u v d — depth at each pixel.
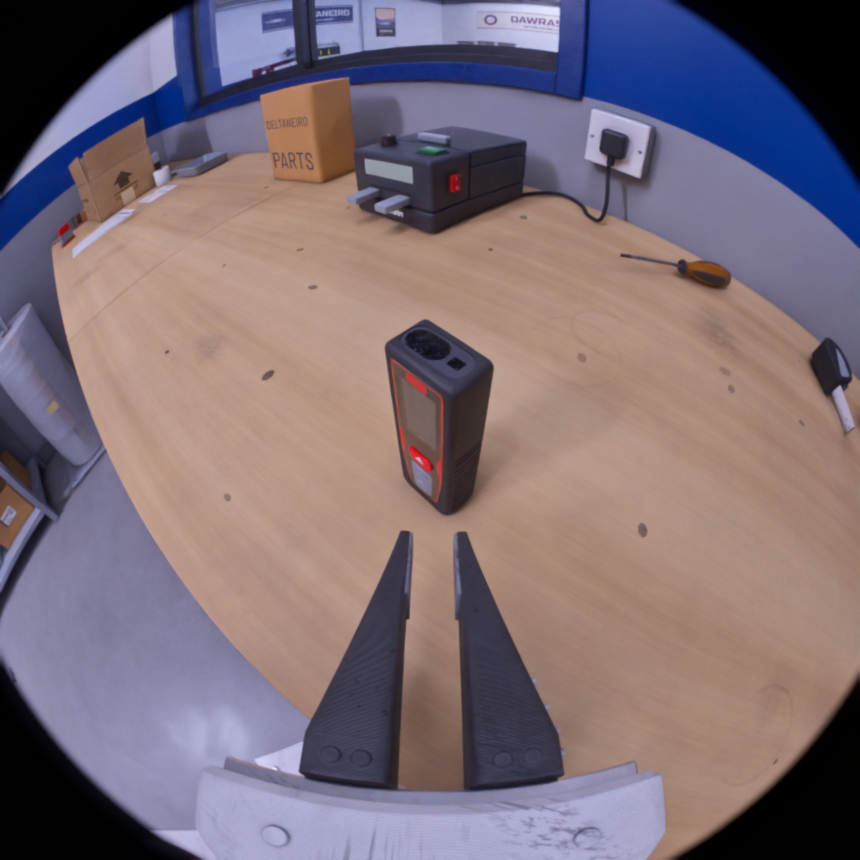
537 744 0.065
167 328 0.351
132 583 0.998
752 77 0.167
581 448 0.258
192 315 0.360
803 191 0.241
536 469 0.250
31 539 1.015
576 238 0.436
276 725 0.793
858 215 0.176
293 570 0.212
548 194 0.518
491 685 0.082
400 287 0.365
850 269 0.244
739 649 0.165
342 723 0.070
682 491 0.236
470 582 0.119
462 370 0.144
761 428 0.266
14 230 0.609
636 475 0.245
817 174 0.201
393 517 0.232
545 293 0.360
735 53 0.152
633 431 0.266
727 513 0.223
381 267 0.388
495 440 0.263
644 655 0.176
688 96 0.270
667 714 0.150
